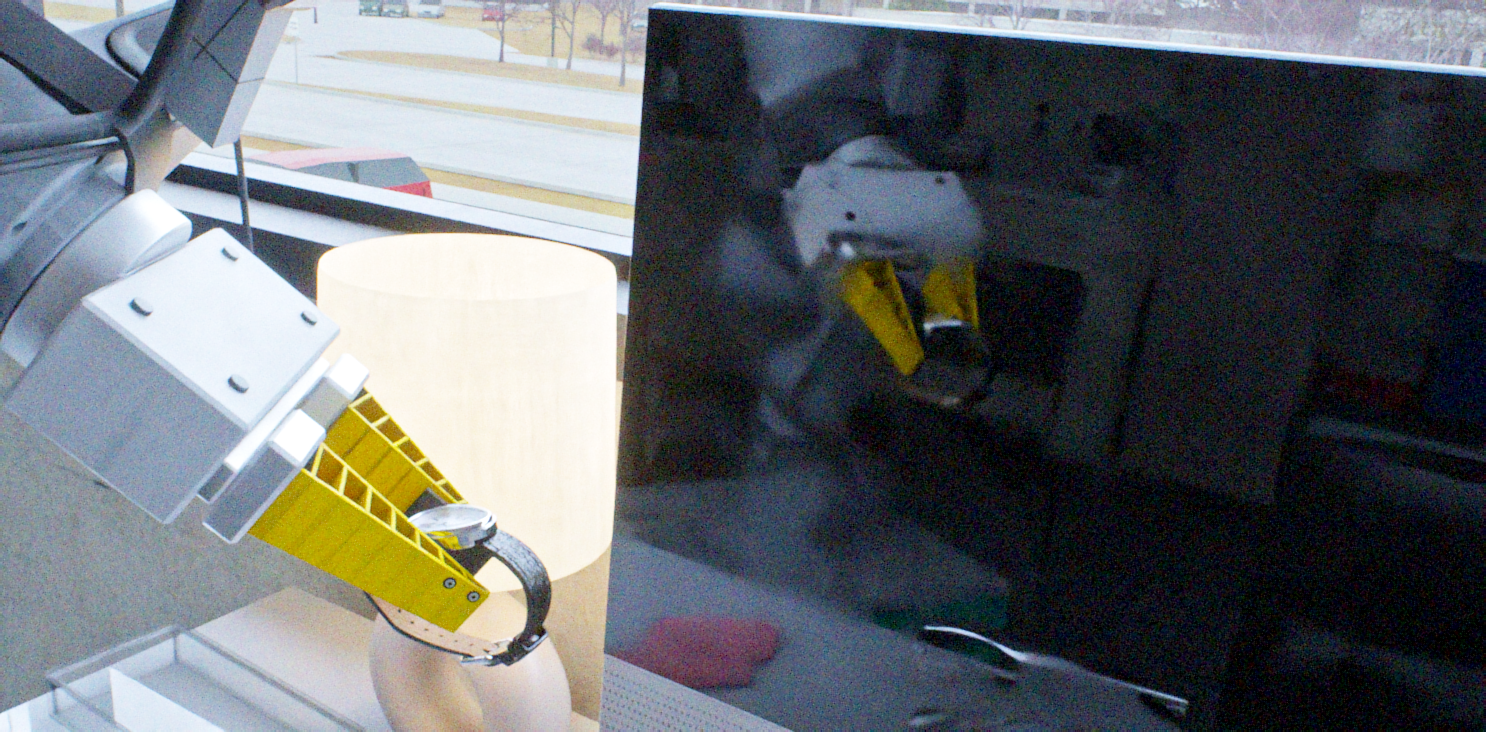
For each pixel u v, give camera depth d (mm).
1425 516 425
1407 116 403
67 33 340
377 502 375
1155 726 493
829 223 525
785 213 536
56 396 326
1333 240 422
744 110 536
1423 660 435
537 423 639
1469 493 416
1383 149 408
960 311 501
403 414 626
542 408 639
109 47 357
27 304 341
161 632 1206
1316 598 450
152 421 329
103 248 344
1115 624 494
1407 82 401
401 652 768
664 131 561
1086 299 472
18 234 331
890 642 552
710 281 564
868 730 569
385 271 737
